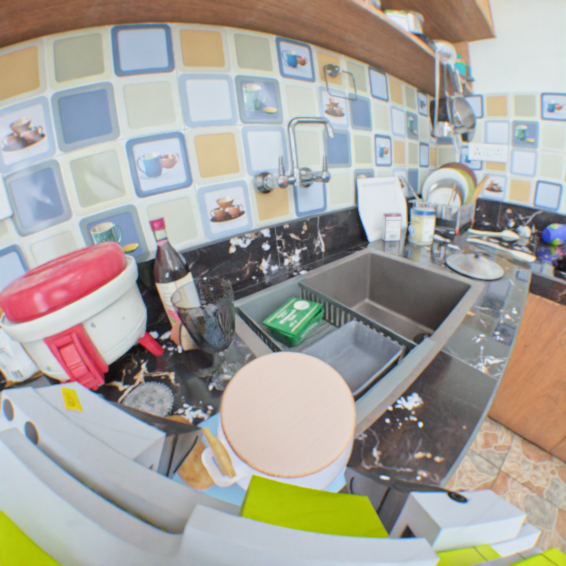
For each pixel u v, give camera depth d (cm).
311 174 64.6
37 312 21.9
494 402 73.0
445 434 21.7
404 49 53.1
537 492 38.7
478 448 66.2
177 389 34.6
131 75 36.3
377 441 23.4
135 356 42.6
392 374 31.8
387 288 77.8
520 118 67.0
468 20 50.3
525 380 59.7
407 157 99.9
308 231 77.8
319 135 69.1
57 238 40.0
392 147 91.2
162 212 52.5
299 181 62.4
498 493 46.7
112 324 30.5
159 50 36.8
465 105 61.9
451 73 57.1
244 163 59.6
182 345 40.7
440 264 64.2
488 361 29.4
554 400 48.5
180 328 40.5
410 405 26.9
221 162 56.2
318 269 70.8
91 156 38.9
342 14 38.2
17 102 24.6
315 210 78.5
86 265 26.9
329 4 34.4
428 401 26.6
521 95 61.0
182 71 41.8
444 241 82.4
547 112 54.3
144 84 38.8
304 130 65.6
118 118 39.0
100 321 28.6
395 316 76.6
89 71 30.9
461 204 90.9
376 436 24.1
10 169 28.9
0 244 31.9
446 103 60.4
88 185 40.7
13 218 32.5
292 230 74.1
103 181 42.4
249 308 58.0
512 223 90.8
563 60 35.2
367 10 35.3
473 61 71.4
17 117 25.9
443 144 109.6
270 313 62.4
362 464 21.2
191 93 45.3
